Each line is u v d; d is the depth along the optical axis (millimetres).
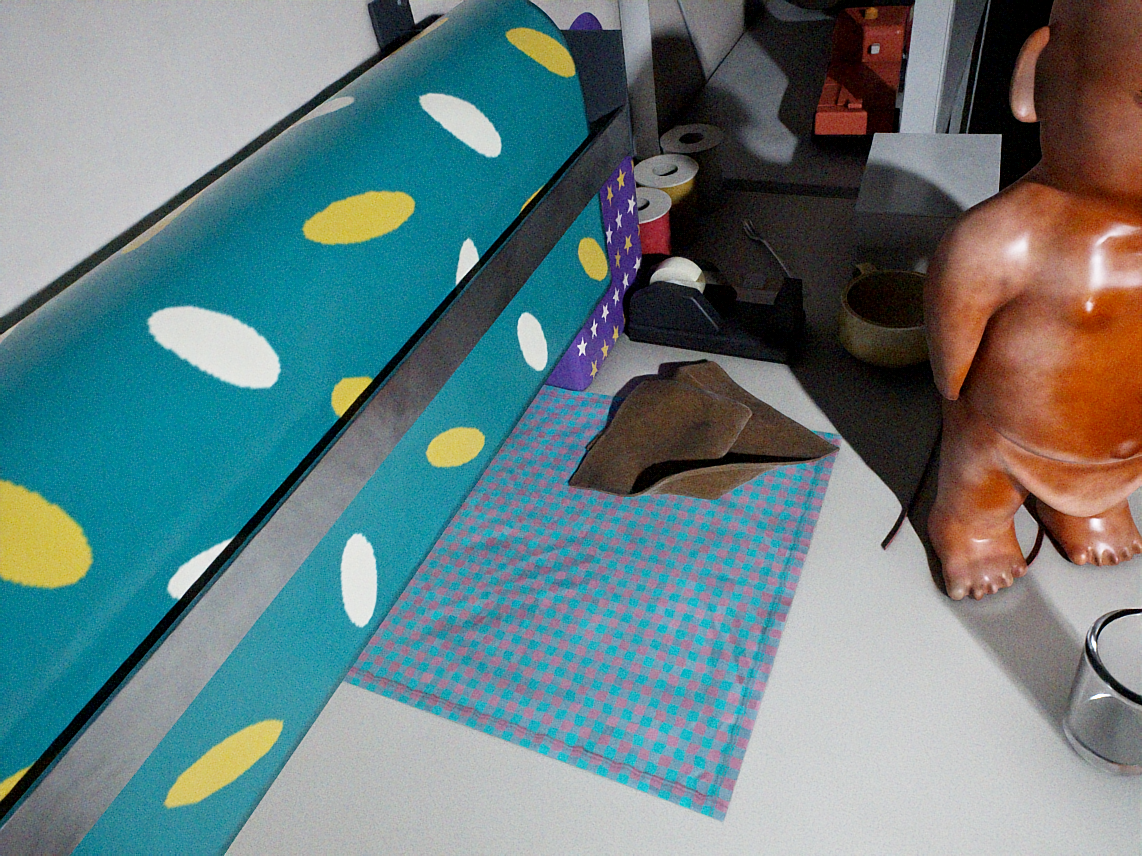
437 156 454
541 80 531
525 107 517
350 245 403
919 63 893
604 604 633
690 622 611
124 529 312
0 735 282
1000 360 483
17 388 303
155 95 477
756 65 1313
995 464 533
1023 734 522
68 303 336
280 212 385
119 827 331
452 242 466
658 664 591
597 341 812
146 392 323
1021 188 450
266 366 363
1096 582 590
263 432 364
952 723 533
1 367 309
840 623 595
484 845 520
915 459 693
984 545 593
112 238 469
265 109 548
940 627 582
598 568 658
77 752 291
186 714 352
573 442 764
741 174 1074
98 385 314
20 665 284
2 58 402
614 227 797
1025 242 444
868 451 707
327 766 573
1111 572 594
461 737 574
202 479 339
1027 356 469
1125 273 429
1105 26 366
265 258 371
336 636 433
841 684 562
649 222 875
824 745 535
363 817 544
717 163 988
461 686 601
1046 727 523
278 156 411
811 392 768
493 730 573
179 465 330
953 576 592
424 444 474
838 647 582
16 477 288
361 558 440
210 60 504
